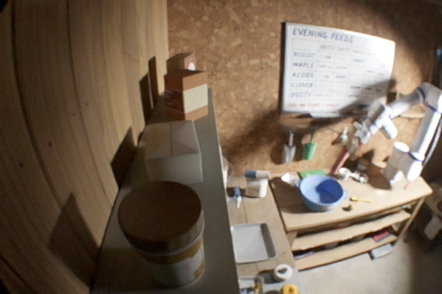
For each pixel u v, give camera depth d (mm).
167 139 539
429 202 1938
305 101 1555
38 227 195
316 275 1809
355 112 1571
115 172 490
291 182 1706
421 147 1319
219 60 1383
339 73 1468
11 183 158
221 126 1605
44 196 220
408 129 1791
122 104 553
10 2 114
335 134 1728
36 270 165
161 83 1103
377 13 1249
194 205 278
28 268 152
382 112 1215
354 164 1906
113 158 484
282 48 1374
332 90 1529
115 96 503
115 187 481
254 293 938
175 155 482
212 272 333
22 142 184
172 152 491
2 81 140
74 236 277
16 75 166
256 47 1361
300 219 1419
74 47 295
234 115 1574
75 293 231
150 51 855
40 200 210
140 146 661
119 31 495
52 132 252
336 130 1688
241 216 1384
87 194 345
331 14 1266
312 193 1617
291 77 1462
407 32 1314
